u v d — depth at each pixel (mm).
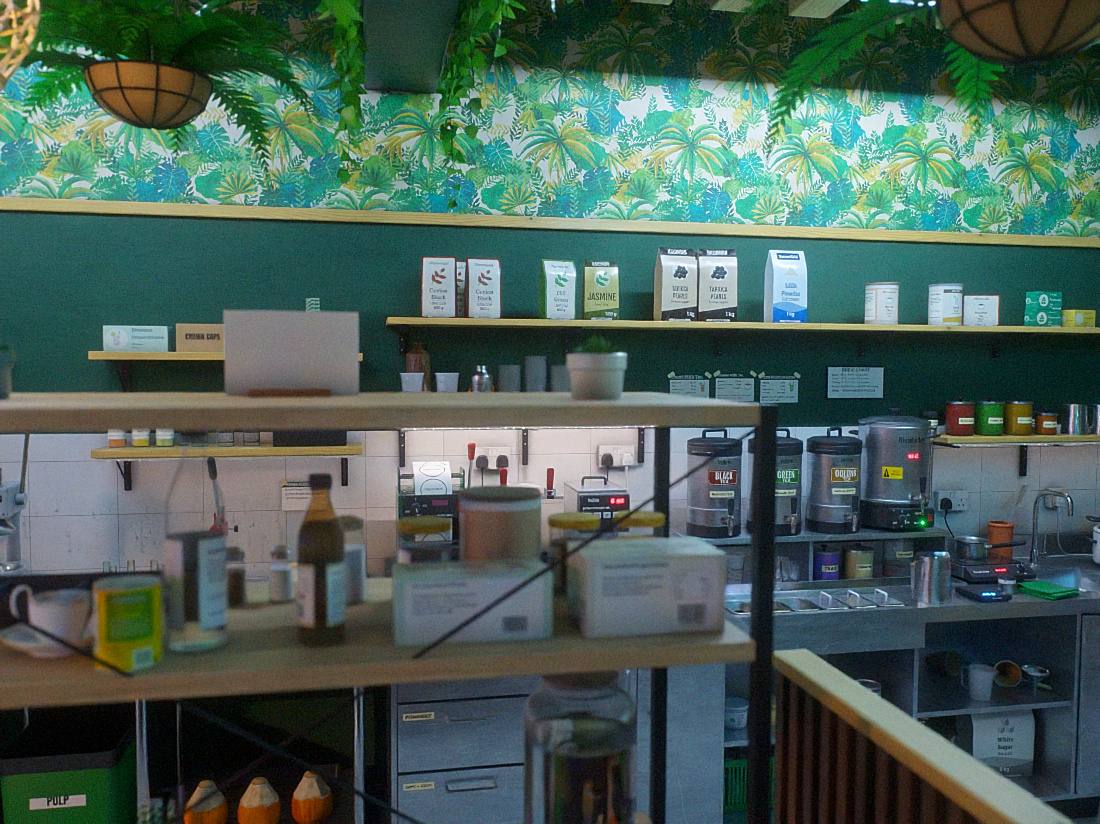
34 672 1108
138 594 1112
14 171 3290
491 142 3620
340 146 3508
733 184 3829
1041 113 4096
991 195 4070
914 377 4046
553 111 3662
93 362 3378
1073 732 3530
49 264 3330
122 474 3332
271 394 1380
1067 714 3554
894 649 3314
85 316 3364
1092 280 4197
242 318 1415
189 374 3446
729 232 3819
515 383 3694
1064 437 3920
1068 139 4131
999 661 3706
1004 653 3901
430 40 2969
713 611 1288
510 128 3632
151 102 1993
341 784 1152
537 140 3656
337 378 1448
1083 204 4165
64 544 3394
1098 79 4144
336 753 3637
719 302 3615
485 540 1414
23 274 3315
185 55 2038
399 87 3482
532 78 3638
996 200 4076
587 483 3605
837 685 1509
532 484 3567
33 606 1168
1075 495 4245
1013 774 3681
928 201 4011
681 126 3770
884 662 3568
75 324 3358
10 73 1428
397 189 3559
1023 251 4118
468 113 3596
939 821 1223
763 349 3897
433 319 3362
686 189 3790
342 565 1227
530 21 3623
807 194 3897
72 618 1178
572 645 1225
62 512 3386
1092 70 4135
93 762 2879
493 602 1187
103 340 3221
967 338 4087
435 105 3569
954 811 1177
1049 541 4203
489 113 3612
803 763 1615
